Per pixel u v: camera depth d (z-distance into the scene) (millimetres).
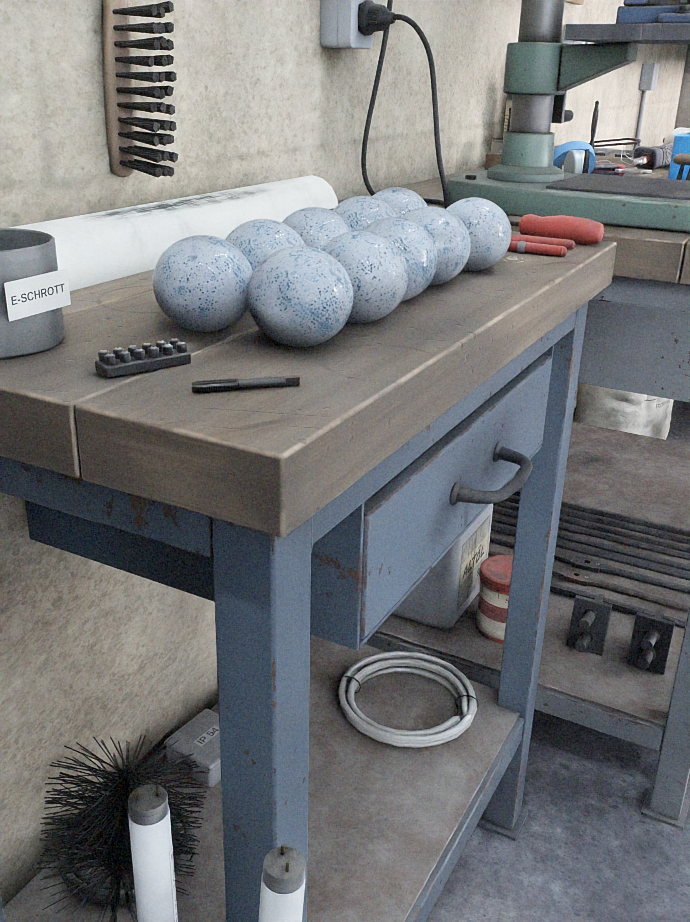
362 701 1302
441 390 651
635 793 1457
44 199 864
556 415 1107
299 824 638
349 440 533
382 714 1277
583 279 956
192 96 1020
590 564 1773
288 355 626
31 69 820
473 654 1512
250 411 524
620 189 1198
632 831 1385
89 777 1118
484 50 1735
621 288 1168
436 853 1056
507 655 1263
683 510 2026
